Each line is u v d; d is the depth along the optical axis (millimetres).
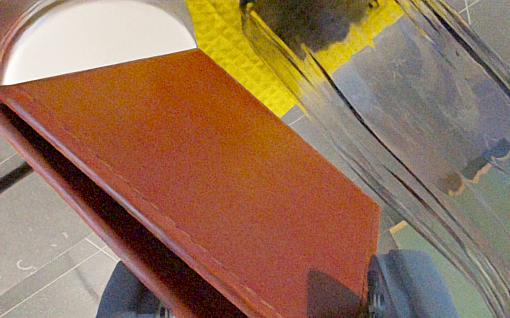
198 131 145
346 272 139
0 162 333
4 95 103
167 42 265
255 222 127
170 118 140
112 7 244
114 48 257
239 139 159
